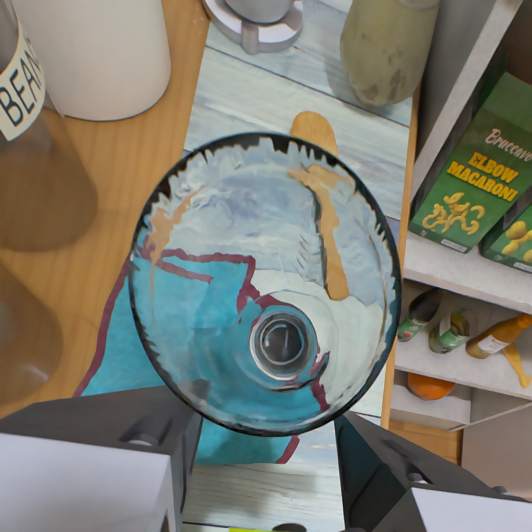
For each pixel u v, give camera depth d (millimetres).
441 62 323
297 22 302
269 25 295
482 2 260
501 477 1075
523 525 71
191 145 274
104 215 255
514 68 348
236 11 284
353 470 101
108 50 227
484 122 361
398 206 313
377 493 85
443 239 510
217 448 232
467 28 279
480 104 352
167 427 73
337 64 316
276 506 257
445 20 329
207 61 286
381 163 314
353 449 103
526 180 407
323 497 266
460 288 531
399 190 316
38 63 180
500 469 1084
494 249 518
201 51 289
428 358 844
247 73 293
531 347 922
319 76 310
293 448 248
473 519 68
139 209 262
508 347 902
